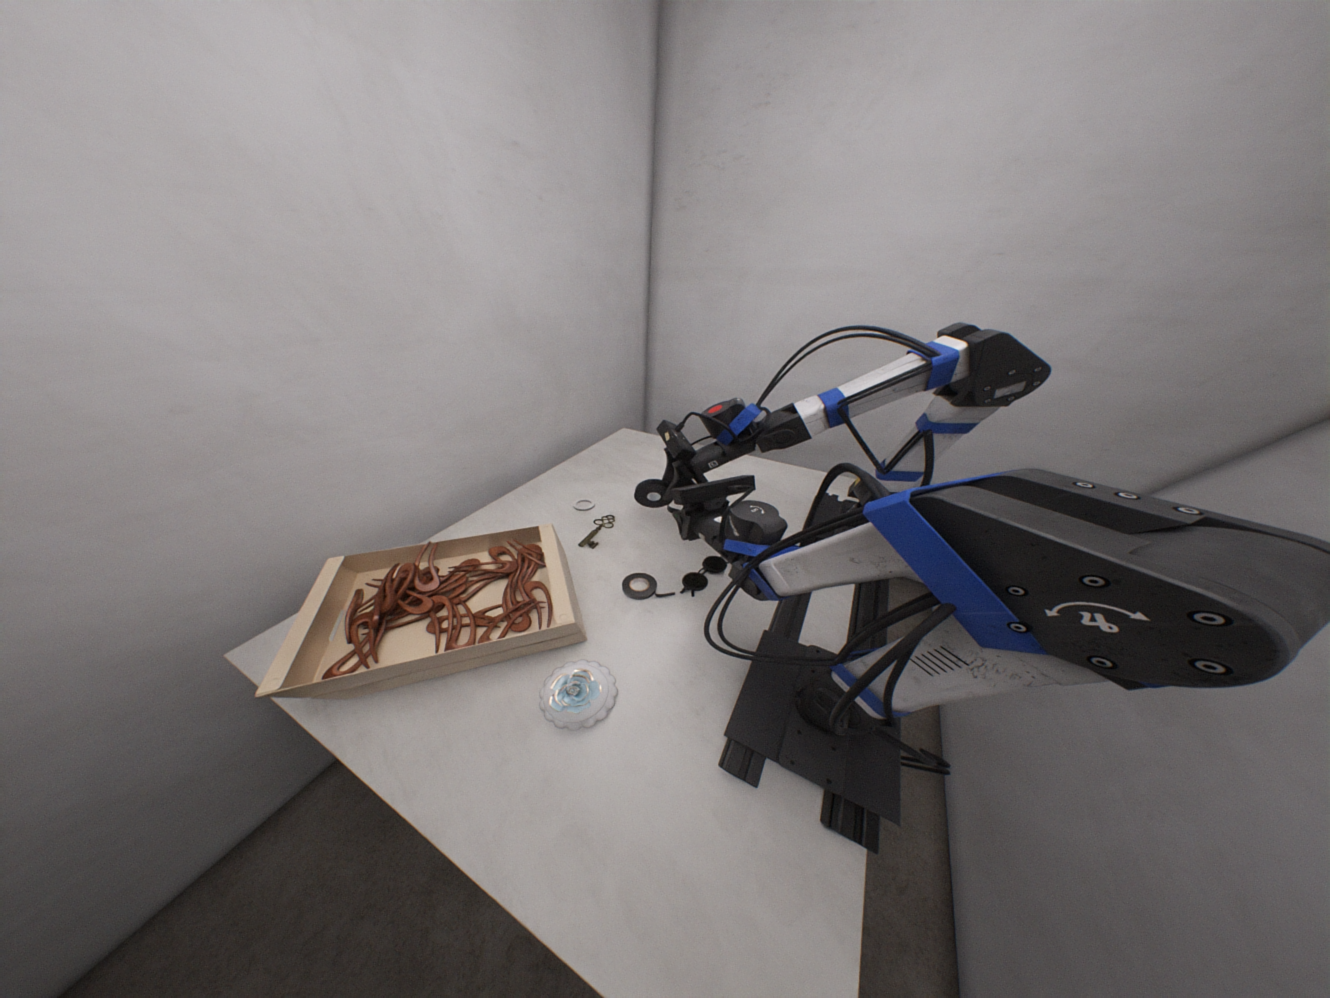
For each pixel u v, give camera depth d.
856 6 0.487
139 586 0.406
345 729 0.395
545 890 0.298
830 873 0.310
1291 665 0.486
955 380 0.366
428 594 0.453
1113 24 0.423
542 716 0.411
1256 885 0.418
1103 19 0.423
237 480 0.429
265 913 0.666
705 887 0.301
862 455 1.058
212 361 0.363
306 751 0.768
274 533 0.493
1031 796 0.677
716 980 0.262
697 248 0.811
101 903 0.563
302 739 0.740
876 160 0.589
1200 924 0.437
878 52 0.507
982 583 0.141
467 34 0.394
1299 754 0.441
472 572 0.518
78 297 0.285
